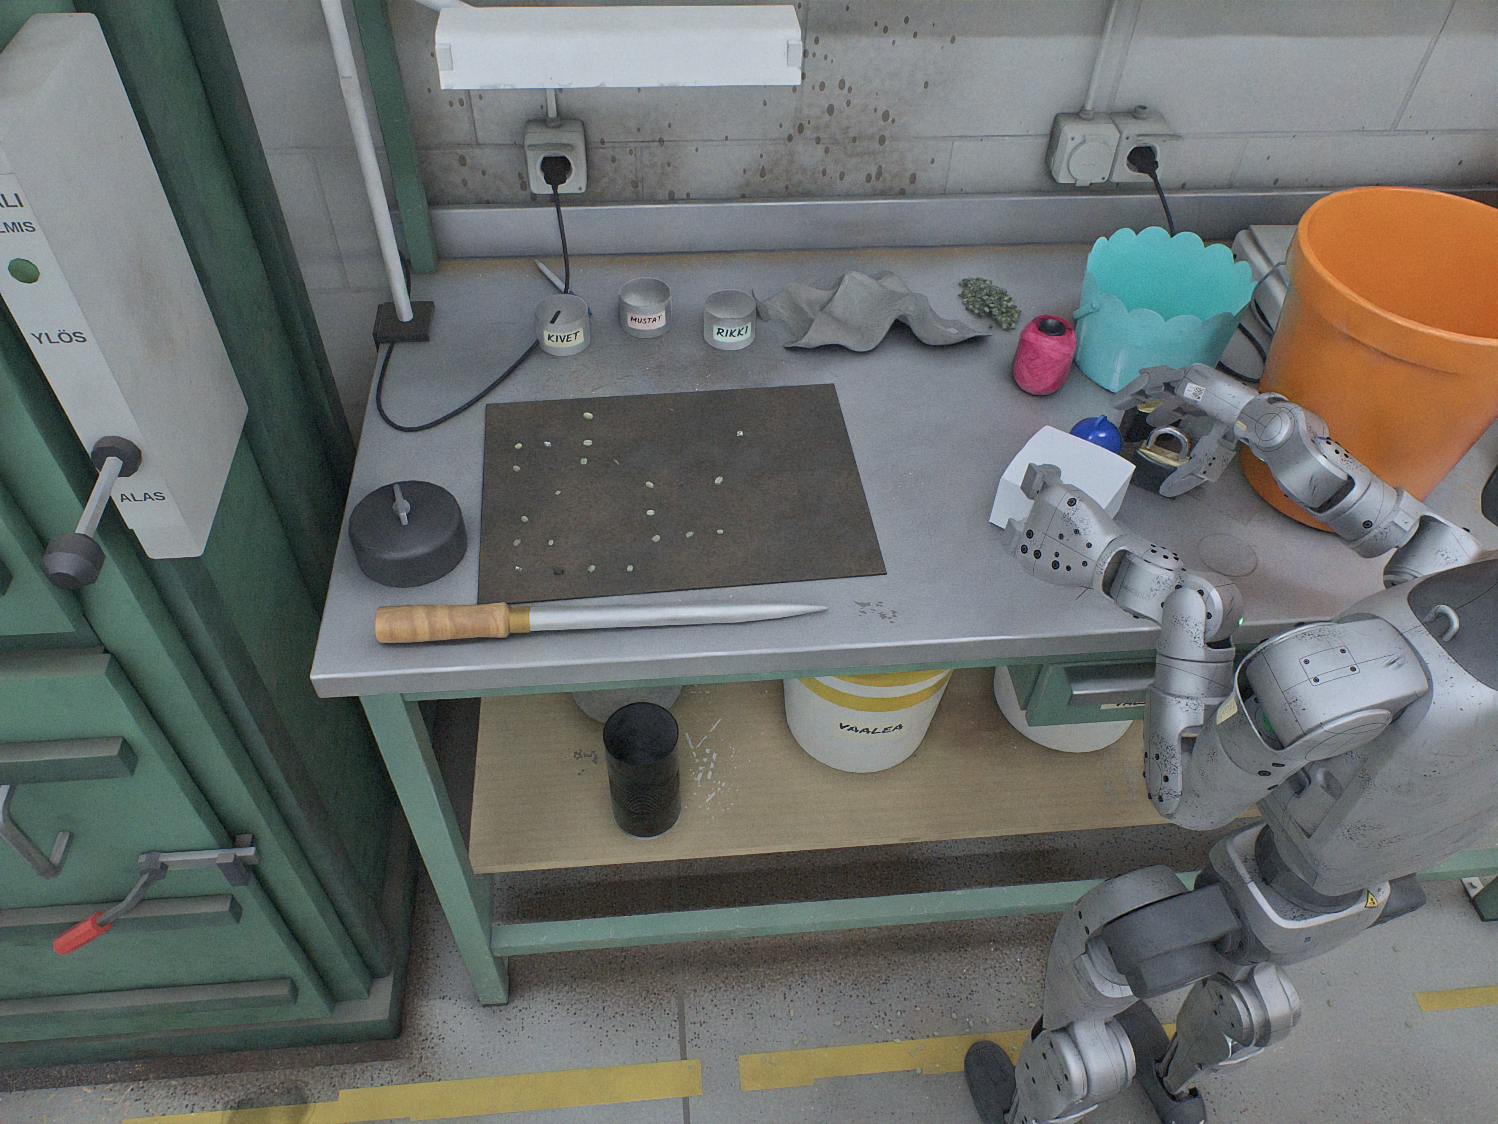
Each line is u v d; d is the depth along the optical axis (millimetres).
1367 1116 1602
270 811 1235
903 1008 1687
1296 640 742
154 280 848
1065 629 1077
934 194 1480
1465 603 738
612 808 1651
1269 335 1411
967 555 1139
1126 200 1498
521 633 1053
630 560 1115
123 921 1252
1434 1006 1712
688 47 930
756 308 1413
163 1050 1583
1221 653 886
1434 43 1403
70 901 1251
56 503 857
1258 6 1347
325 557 1405
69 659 977
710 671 1062
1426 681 720
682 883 1811
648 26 931
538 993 1684
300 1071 1598
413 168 1334
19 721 1005
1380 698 714
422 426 1236
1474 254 1118
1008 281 1472
